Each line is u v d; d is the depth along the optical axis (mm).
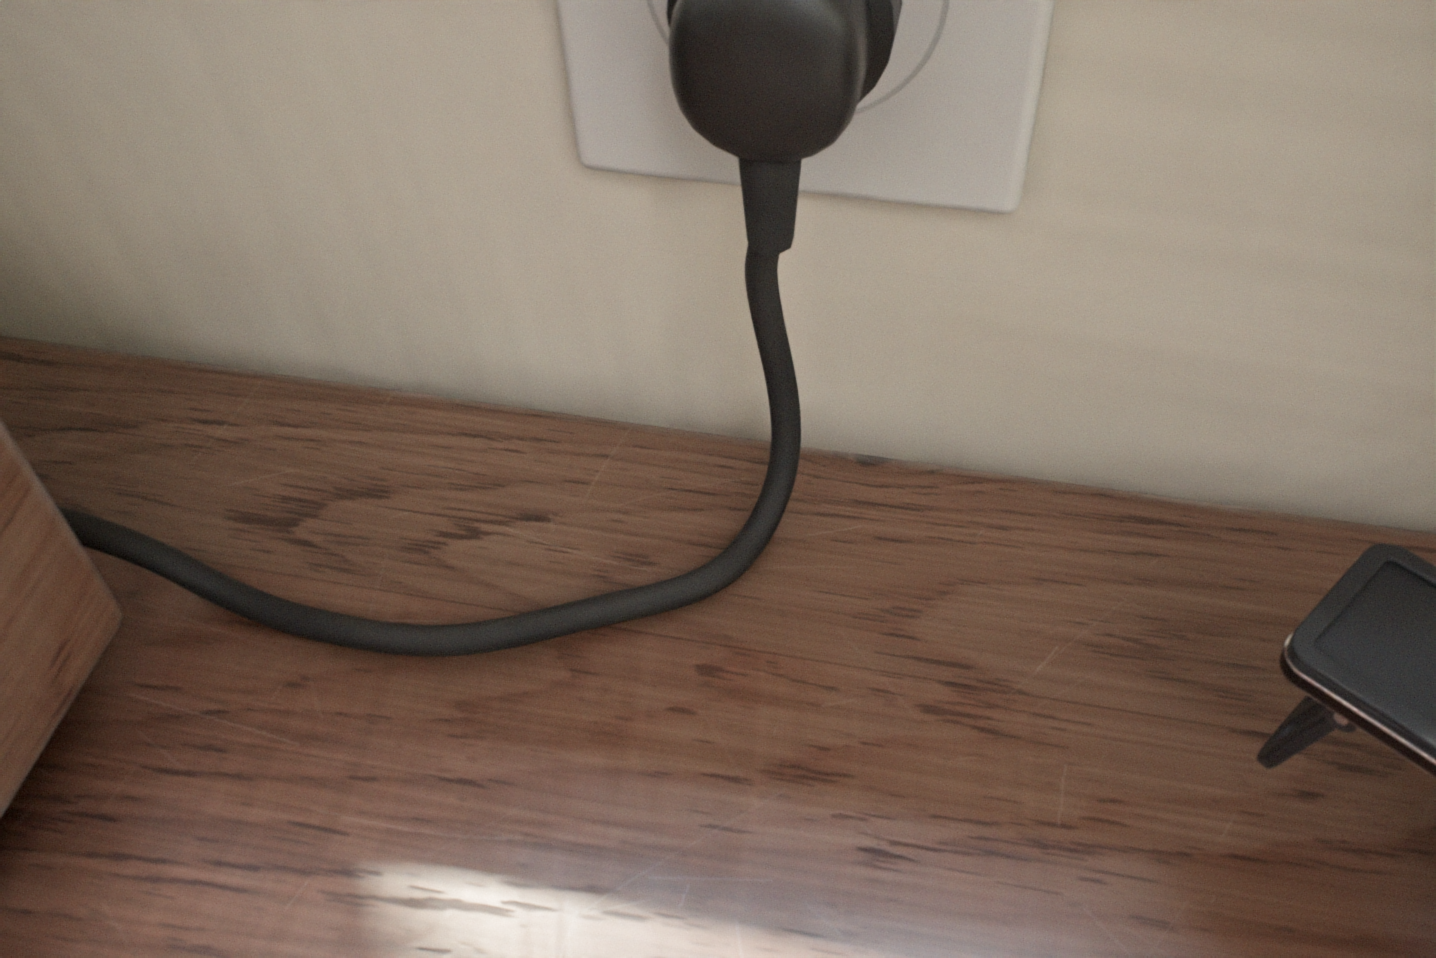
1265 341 259
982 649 249
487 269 288
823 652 249
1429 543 263
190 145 279
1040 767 233
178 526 273
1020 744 236
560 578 262
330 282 301
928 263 262
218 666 250
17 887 222
